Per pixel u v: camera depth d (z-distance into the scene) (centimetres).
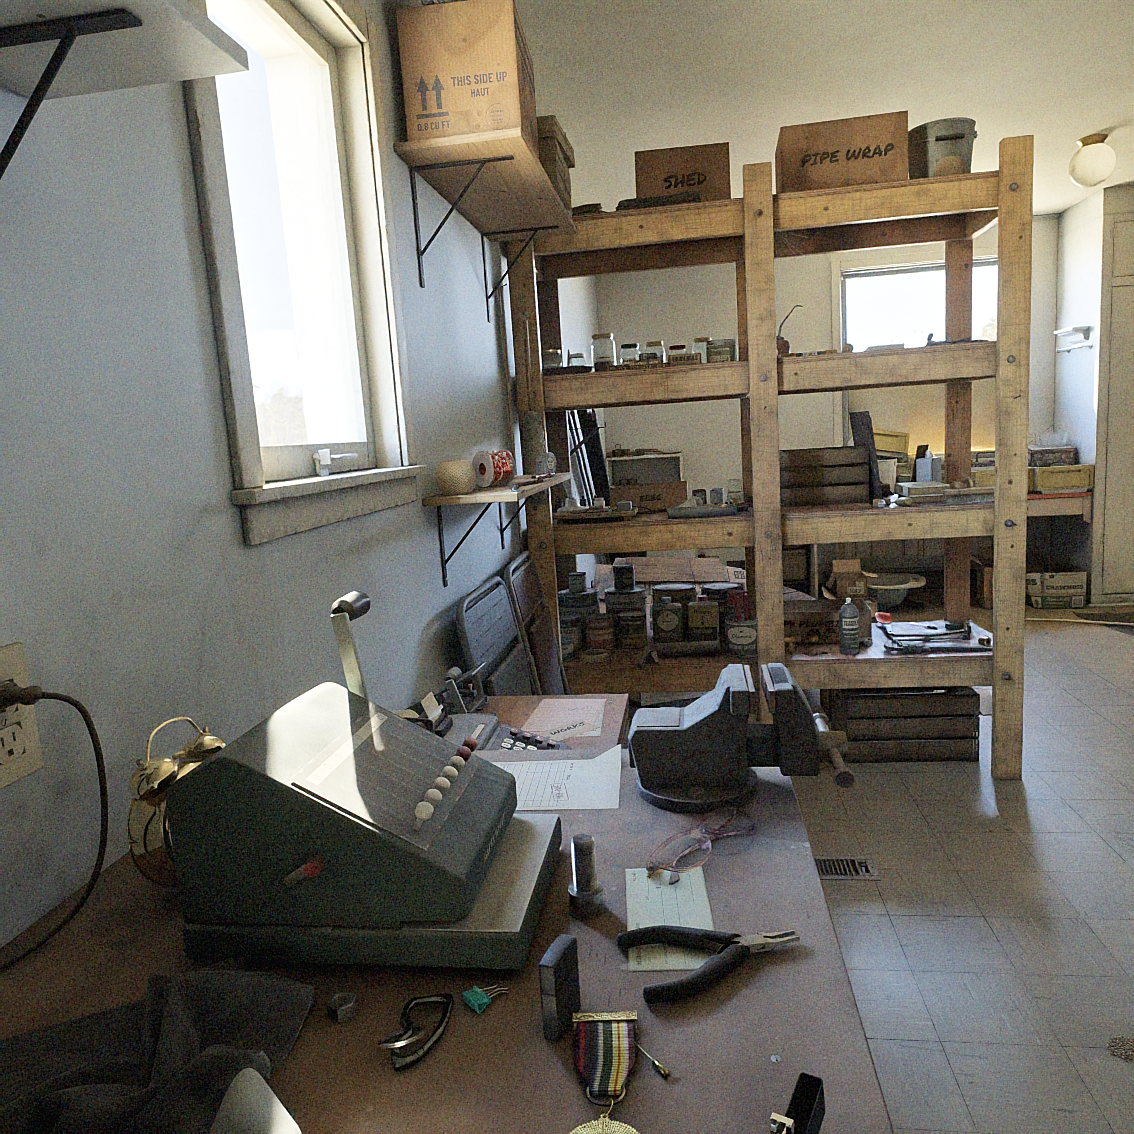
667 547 298.1
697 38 265.4
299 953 65.9
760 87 307.6
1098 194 493.3
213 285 108.8
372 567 160.7
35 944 71.2
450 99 181.9
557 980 56.2
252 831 65.2
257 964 67.7
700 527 295.3
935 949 201.7
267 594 120.9
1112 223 489.1
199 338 106.7
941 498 296.0
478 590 213.1
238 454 112.1
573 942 58.6
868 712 309.1
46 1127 49.6
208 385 108.2
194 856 66.3
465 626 196.5
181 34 69.6
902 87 316.7
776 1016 57.8
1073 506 519.4
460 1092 52.9
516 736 137.8
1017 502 275.5
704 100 316.3
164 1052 51.9
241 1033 58.8
